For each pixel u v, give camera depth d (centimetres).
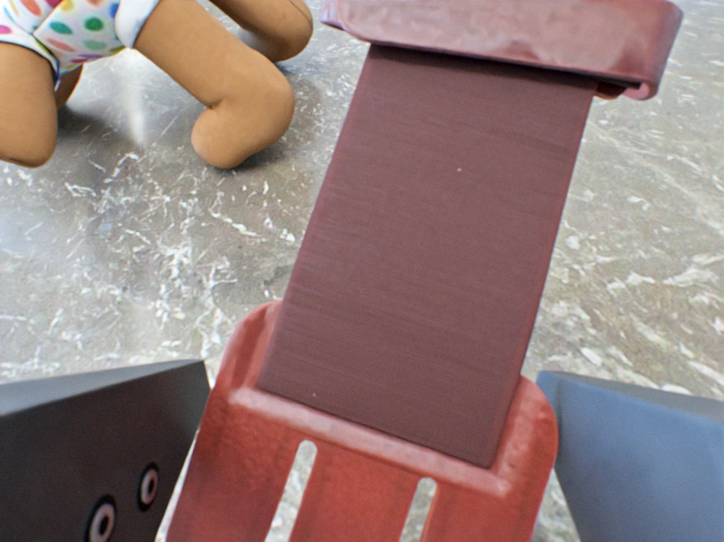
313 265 9.5
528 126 9.8
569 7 9.4
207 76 26.7
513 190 9.6
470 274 9.3
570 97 9.8
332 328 9.4
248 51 27.6
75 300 26.2
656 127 31.7
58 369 23.6
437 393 9.1
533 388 9.1
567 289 24.4
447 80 10.0
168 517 19.1
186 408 9.2
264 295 25.5
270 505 9.2
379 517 9.1
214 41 26.2
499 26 9.5
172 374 8.4
